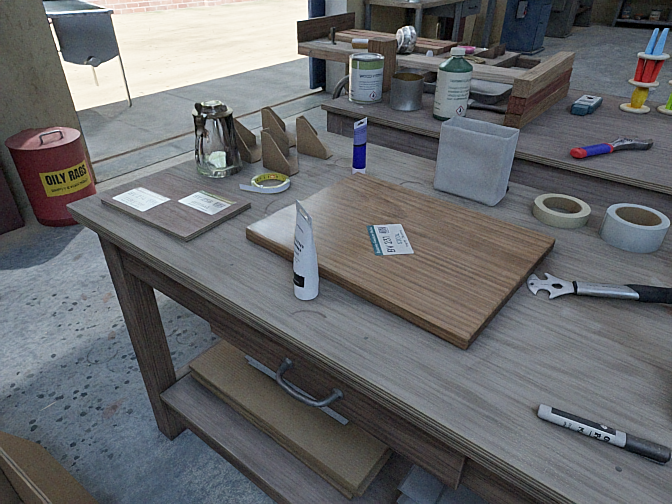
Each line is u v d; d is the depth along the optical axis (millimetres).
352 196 981
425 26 5076
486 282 739
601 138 1268
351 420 710
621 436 525
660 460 511
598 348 658
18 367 1611
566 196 994
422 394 587
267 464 1105
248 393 1206
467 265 777
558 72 1437
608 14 8246
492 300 703
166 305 1885
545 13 5920
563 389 597
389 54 1573
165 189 1027
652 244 852
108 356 1655
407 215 916
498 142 929
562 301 742
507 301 735
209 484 1274
